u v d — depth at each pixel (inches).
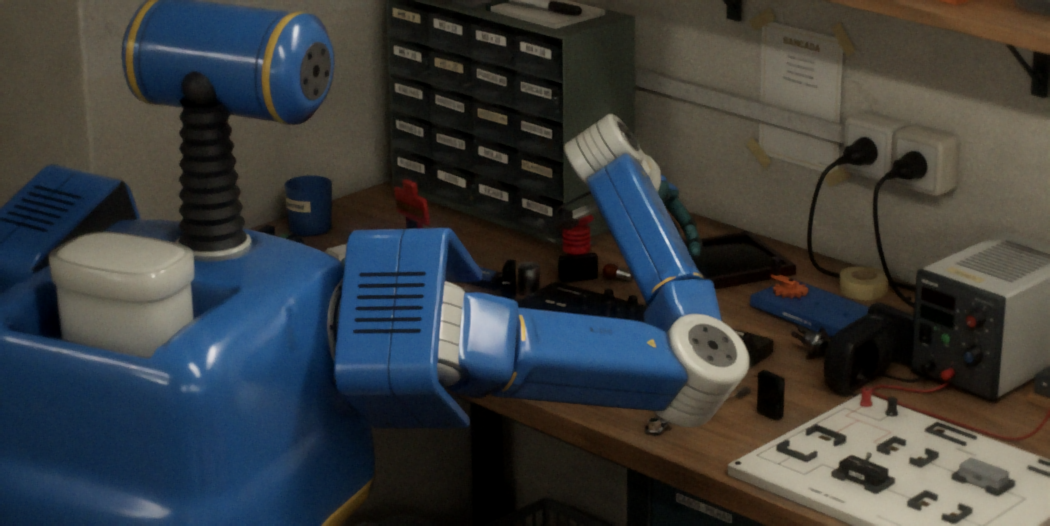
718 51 132.52
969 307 111.59
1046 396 111.87
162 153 130.51
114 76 126.44
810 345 116.96
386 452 151.33
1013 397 113.05
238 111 88.93
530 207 133.26
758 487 104.50
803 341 117.59
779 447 106.39
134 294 83.70
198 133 88.75
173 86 89.22
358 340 86.80
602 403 93.61
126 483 84.19
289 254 90.17
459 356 88.81
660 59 136.00
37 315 87.31
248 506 85.06
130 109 127.92
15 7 128.04
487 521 156.16
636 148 102.58
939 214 124.45
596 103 131.02
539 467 155.09
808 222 124.34
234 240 90.70
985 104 120.06
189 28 88.61
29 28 127.59
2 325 85.18
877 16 123.48
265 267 88.92
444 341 88.53
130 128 128.29
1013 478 103.58
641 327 94.02
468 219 136.92
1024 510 100.69
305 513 89.11
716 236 132.21
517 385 90.76
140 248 85.72
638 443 108.93
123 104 127.45
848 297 125.20
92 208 94.62
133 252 85.34
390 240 88.07
